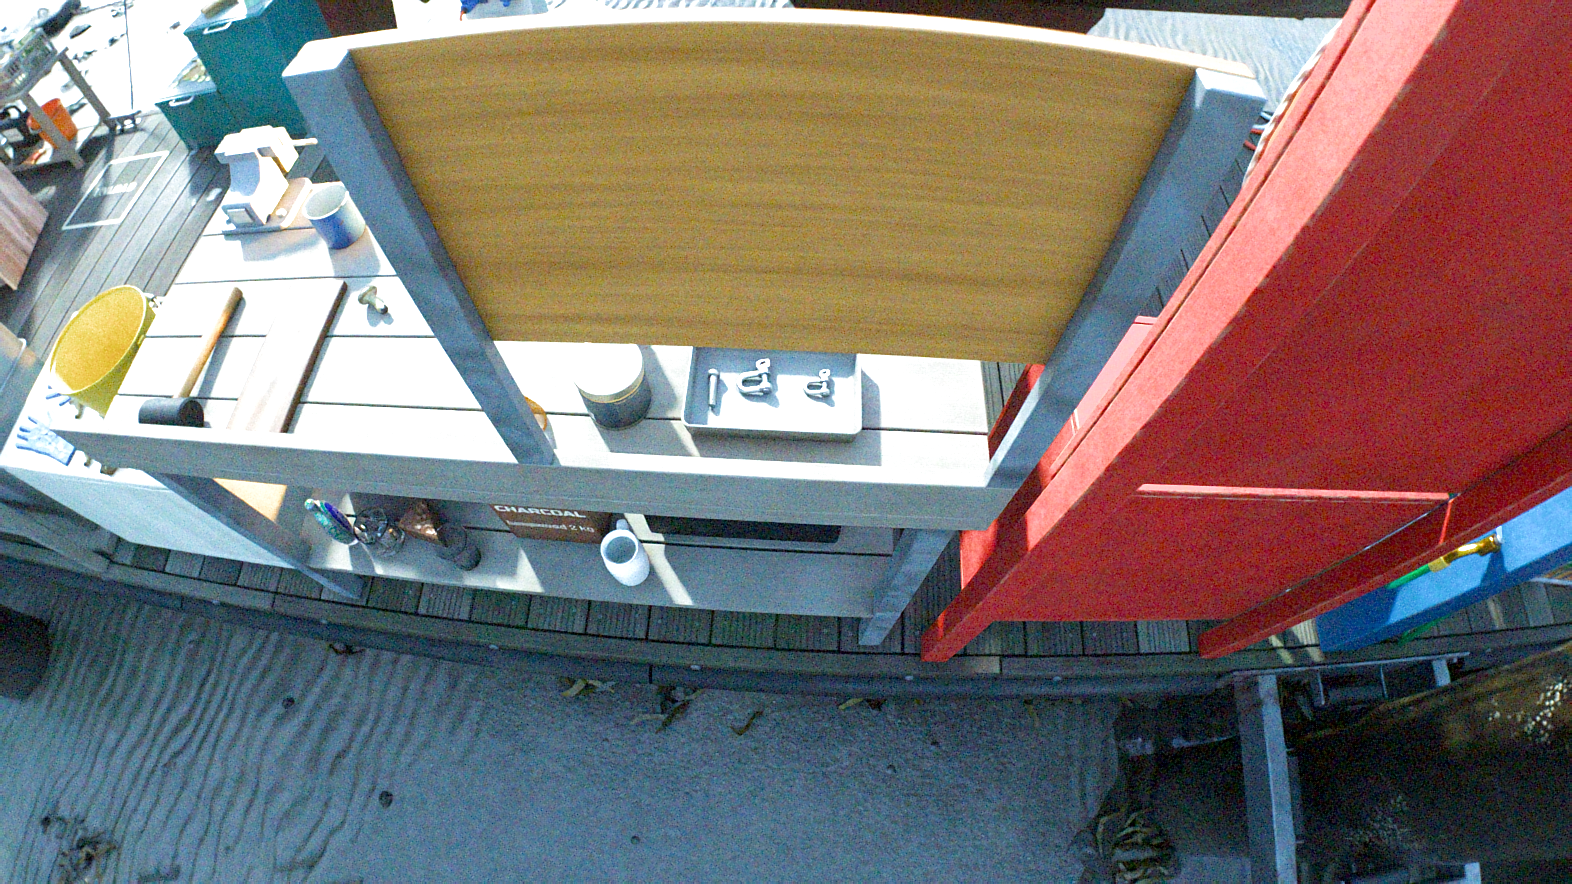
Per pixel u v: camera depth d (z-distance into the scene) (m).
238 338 1.010
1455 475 0.766
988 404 1.903
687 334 0.588
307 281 1.062
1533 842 0.805
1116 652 1.566
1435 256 0.444
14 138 2.680
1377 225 0.362
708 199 0.454
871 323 0.558
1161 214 0.400
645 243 0.494
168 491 1.265
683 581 1.418
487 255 0.512
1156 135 0.371
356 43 0.352
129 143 2.763
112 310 1.216
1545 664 0.885
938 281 0.508
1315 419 0.677
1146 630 1.586
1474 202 0.389
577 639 1.619
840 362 0.951
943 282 0.509
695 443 0.900
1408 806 1.099
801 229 0.473
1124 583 1.206
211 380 0.972
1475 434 0.669
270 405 0.925
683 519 1.352
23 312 2.237
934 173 0.420
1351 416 0.665
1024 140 0.390
